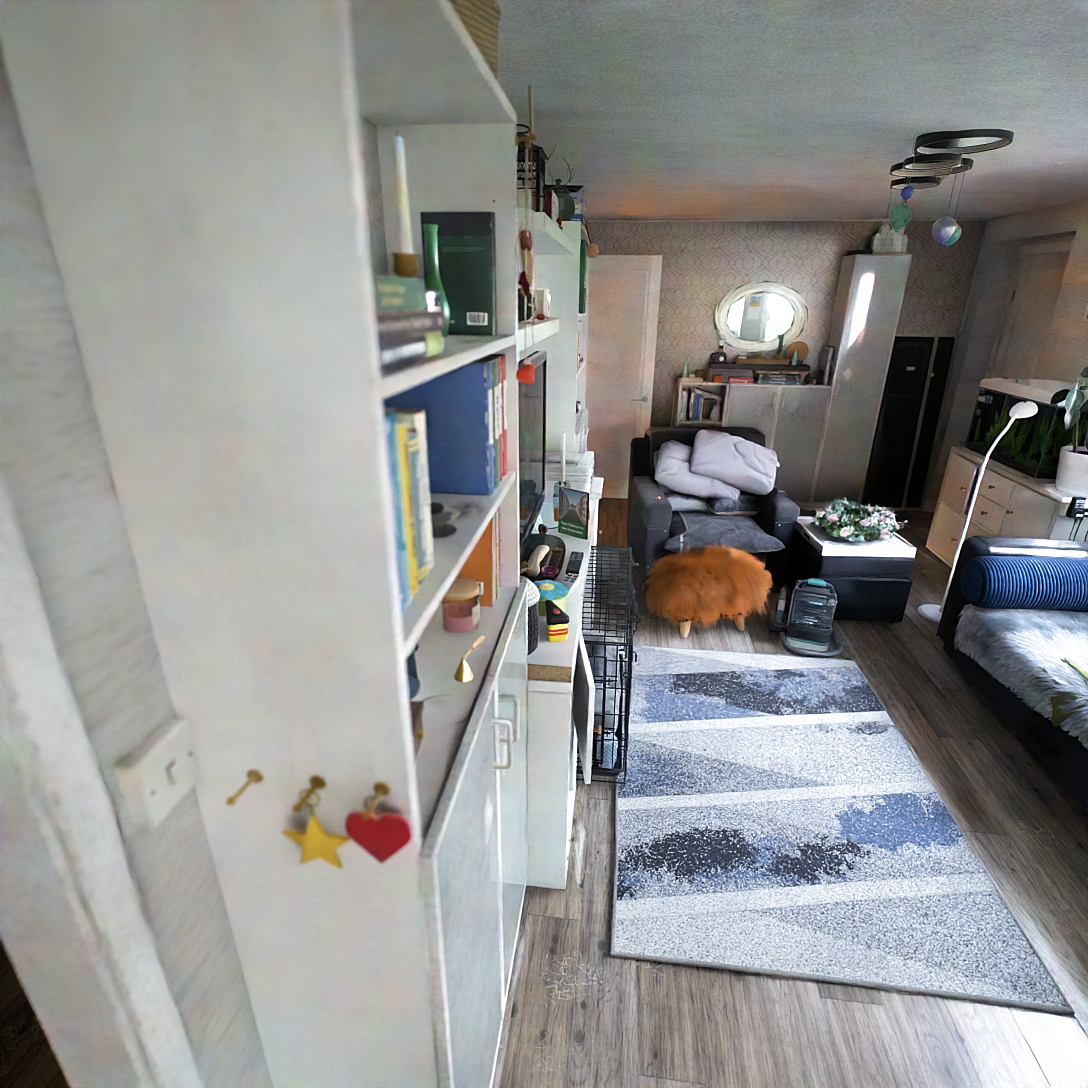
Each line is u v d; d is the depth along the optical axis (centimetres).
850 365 485.1
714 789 227.8
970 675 283.0
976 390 494.9
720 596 315.5
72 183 51.7
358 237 50.5
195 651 68.5
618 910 182.4
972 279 479.5
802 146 249.1
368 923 82.2
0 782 54.5
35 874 58.8
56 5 47.0
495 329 124.1
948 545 422.5
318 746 71.6
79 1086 72.8
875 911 183.0
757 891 188.8
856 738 255.1
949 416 504.7
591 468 287.6
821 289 494.7
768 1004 159.7
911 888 190.3
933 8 130.2
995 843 207.9
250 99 47.8
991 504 376.8
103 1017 66.6
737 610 320.9
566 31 143.5
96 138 50.1
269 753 73.0
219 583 64.8
